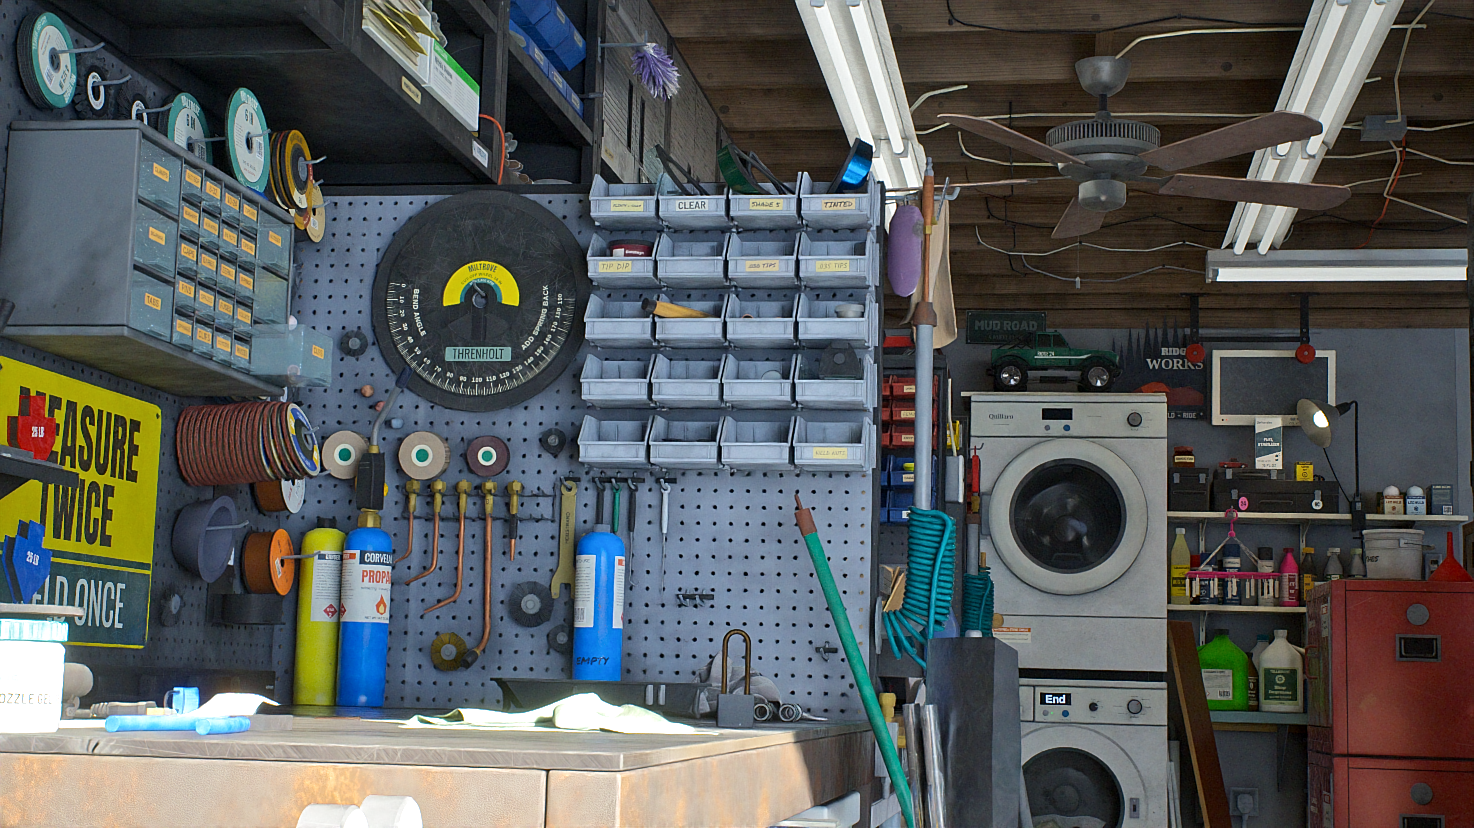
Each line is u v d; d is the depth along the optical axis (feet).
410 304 10.872
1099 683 23.839
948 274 10.779
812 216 10.307
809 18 14.376
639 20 14.929
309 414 10.937
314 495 10.872
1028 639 24.039
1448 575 20.923
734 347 10.639
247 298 9.144
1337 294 26.830
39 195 8.014
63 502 8.515
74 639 8.617
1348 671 20.713
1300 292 25.926
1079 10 15.937
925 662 10.549
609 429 10.637
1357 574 25.535
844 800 9.382
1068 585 23.882
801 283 10.376
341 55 8.986
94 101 8.657
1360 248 23.322
